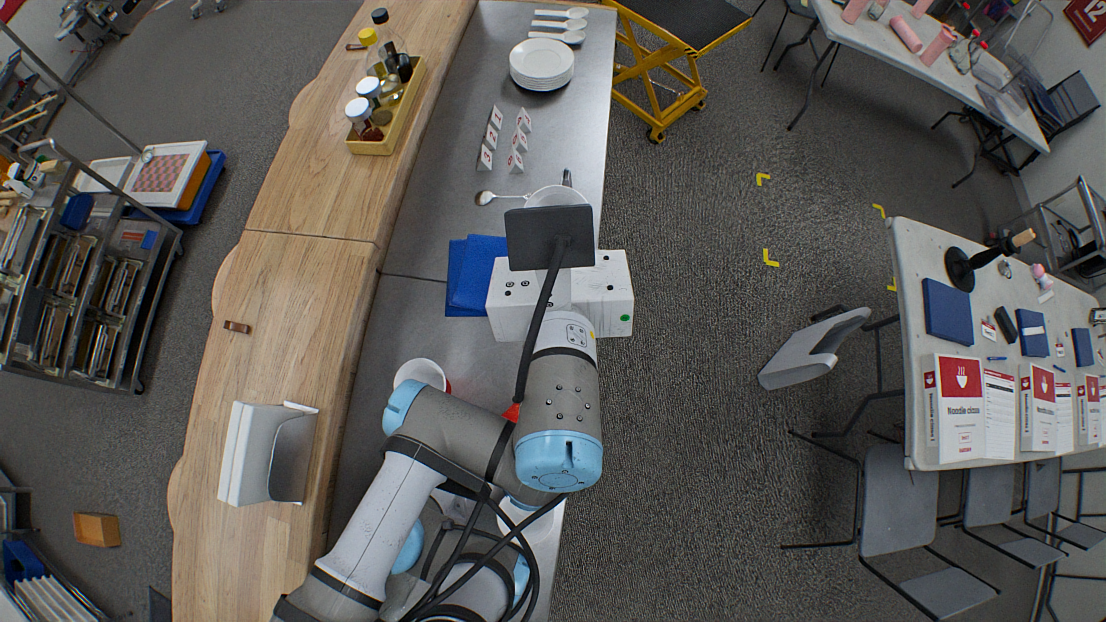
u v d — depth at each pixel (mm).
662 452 1475
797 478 1426
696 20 1324
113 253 1494
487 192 760
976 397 755
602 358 1584
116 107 2181
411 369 591
